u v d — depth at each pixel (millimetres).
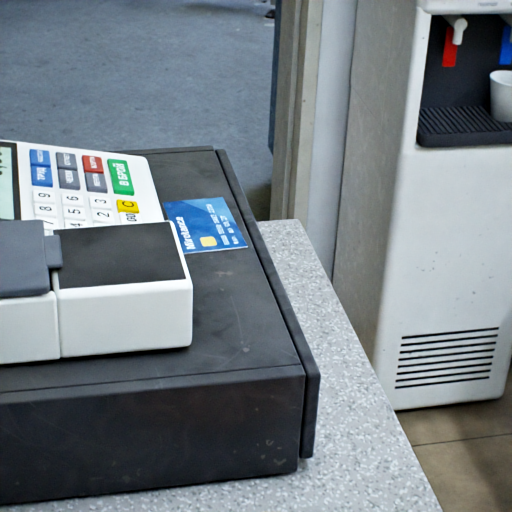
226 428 750
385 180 2015
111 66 3834
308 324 955
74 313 716
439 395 2249
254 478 786
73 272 728
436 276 2081
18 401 702
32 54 3906
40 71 3772
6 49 3940
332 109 2222
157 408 728
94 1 4433
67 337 725
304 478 788
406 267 2054
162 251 756
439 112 1981
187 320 738
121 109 3522
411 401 2241
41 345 724
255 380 733
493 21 1938
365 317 2203
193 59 3921
